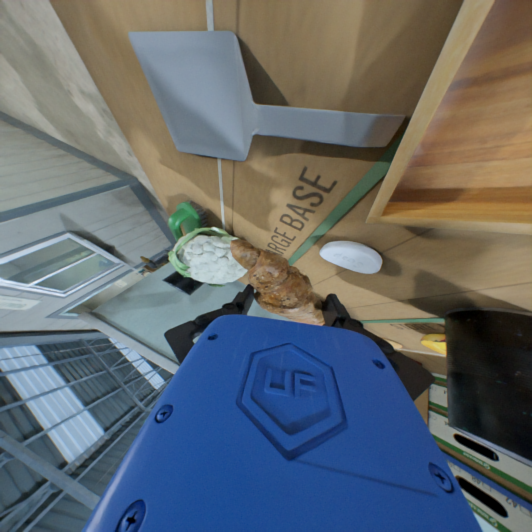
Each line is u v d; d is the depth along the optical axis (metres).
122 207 1.717
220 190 0.264
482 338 0.196
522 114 0.088
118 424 4.315
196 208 0.336
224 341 0.076
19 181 1.314
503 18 0.072
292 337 0.080
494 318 0.203
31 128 1.700
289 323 0.090
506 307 0.204
